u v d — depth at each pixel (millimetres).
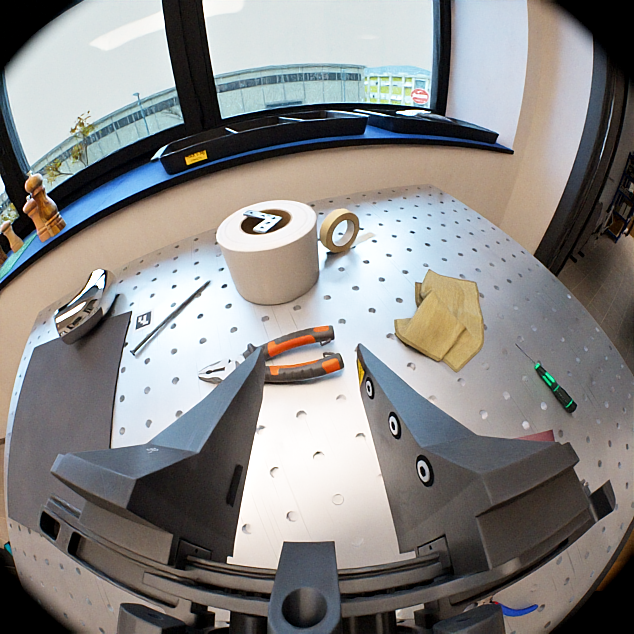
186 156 450
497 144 730
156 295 422
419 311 315
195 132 690
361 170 638
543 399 244
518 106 549
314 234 345
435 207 578
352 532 187
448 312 305
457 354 306
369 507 203
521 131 640
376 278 409
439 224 520
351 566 162
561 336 302
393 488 66
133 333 366
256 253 307
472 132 646
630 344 959
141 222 507
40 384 291
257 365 92
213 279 435
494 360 294
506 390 264
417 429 55
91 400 279
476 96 704
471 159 709
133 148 621
